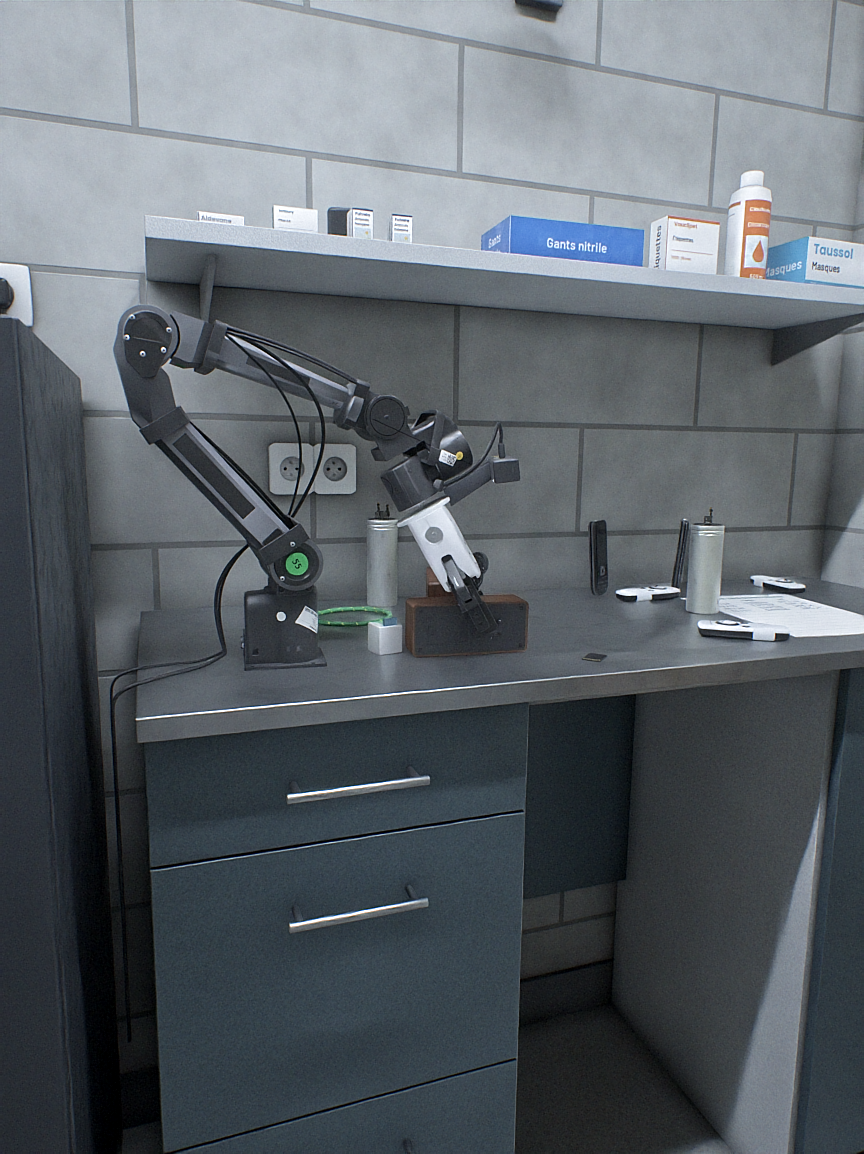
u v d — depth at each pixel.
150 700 0.794
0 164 1.082
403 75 1.242
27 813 0.637
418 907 0.855
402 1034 0.916
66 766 0.765
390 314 1.293
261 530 0.877
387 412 0.920
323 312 1.257
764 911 1.224
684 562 1.567
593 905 1.624
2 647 0.612
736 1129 1.308
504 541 1.427
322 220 1.235
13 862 0.640
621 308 1.340
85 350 1.152
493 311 1.352
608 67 1.353
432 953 0.913
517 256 1.078
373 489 1.330
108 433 1.180
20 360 0.605
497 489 1.406
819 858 1.128
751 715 1.231
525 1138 1.338
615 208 1.398
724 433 1.551
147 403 0.818
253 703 0.788
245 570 1.279
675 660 0.971
